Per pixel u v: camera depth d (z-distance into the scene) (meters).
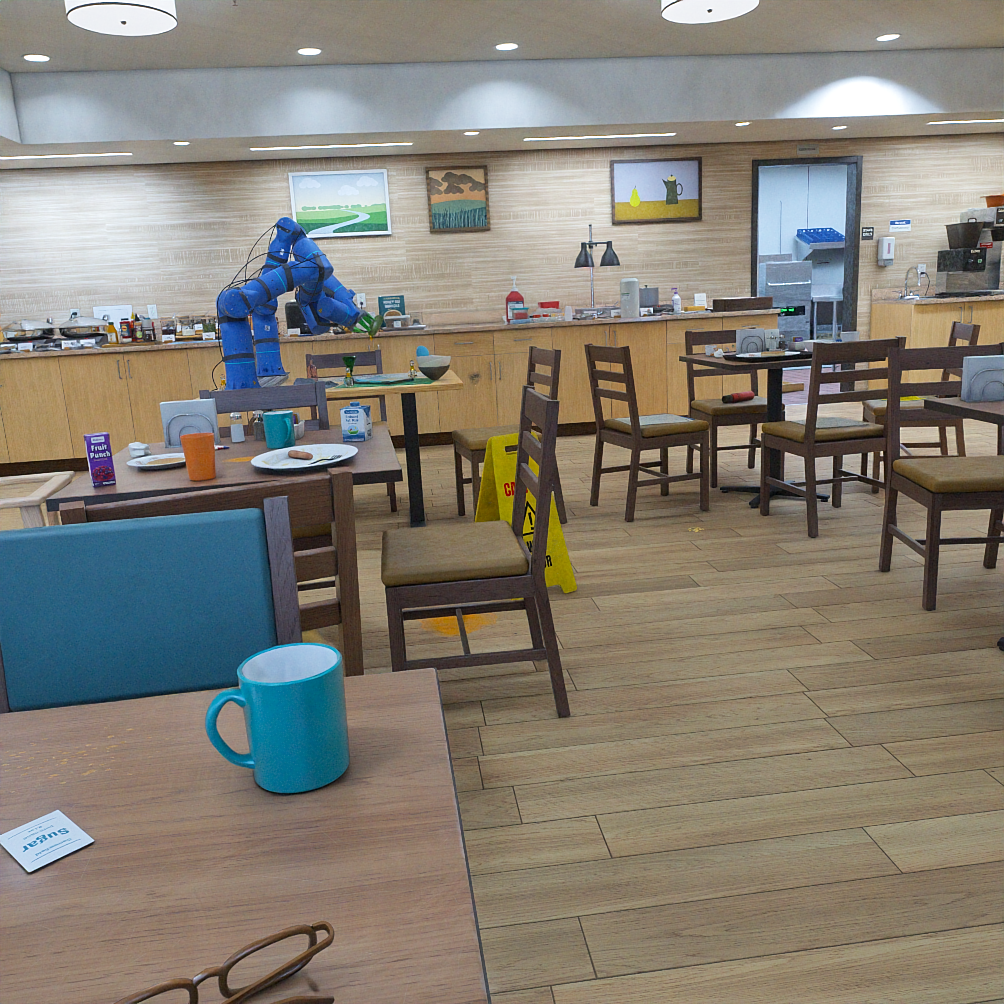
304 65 6.076
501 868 1.770
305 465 2.009
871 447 3.950
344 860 0.601
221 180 7.090
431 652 2.876
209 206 7.121
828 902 1.622
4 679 1.190
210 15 4.954
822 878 1.688
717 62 6.401
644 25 5.588
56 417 6.505
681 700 2.447
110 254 7.109
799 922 1.576
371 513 4.831
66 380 6.458
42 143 5.983
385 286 7.422
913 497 3.076
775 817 1.889
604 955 1.523
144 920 0.552
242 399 3.069
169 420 2.493
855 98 6.576
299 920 0.545
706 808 1.935
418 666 2.310
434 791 0.680
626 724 2.328
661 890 1.679
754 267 7.755
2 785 0.723
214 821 0.656
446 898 0.557
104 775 0.730
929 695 2.397
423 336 6.701
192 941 0.531
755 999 1.412
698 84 6.418
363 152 7.015
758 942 1.533
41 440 6.527
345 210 7.244
